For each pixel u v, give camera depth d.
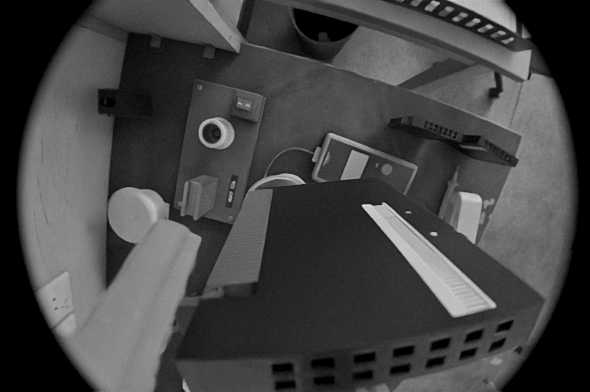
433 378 1.466
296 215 0.092
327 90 0.385
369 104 0.386
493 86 1.036
